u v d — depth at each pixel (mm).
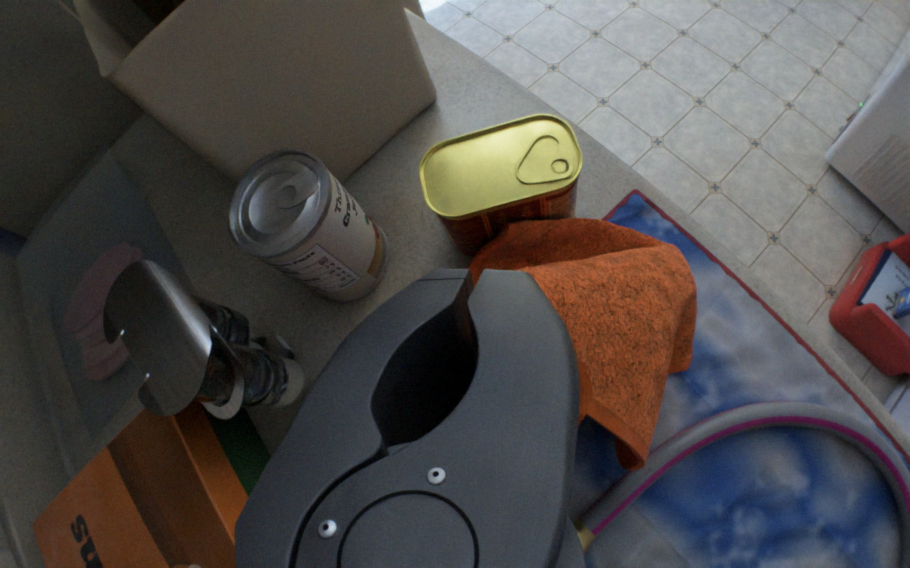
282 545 75
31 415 380
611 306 219
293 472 88
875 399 250
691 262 311
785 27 1337
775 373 273
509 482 81
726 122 1283
